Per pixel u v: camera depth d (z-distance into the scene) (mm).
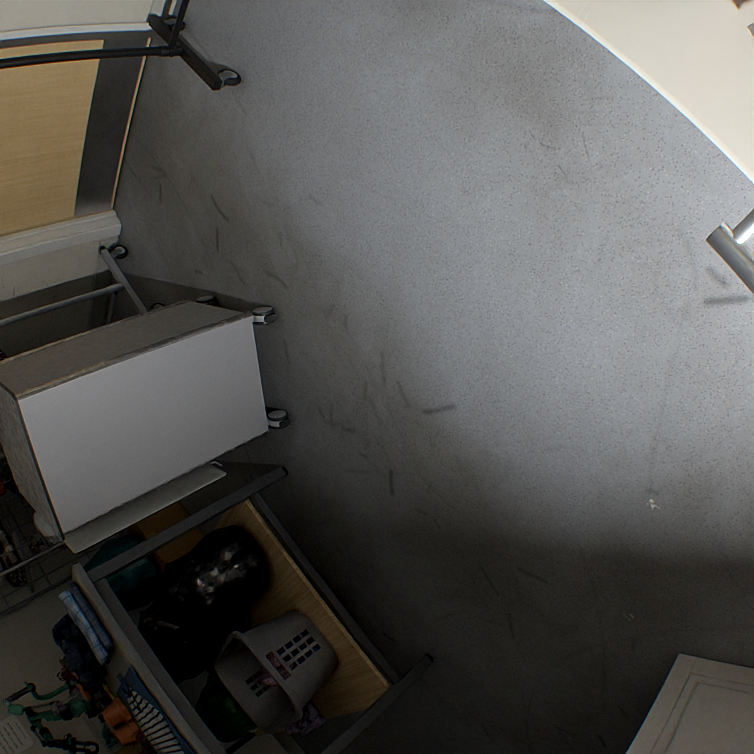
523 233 1245
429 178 1356
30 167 1983
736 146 202
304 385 1963
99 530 1699
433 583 1868
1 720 2654
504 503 1548
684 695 1173
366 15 1293
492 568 1662
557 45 1031
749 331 981
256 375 1946
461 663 1919
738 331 997
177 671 2927
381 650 2235
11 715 2698
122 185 2369
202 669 3012
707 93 202
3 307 2363
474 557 1697
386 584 2047
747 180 890
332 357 1817
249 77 1634
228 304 2106
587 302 1200
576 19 226
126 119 2126
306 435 2054
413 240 1454
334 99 1457
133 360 1596
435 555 1812
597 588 1426
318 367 1880
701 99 204
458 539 1717
